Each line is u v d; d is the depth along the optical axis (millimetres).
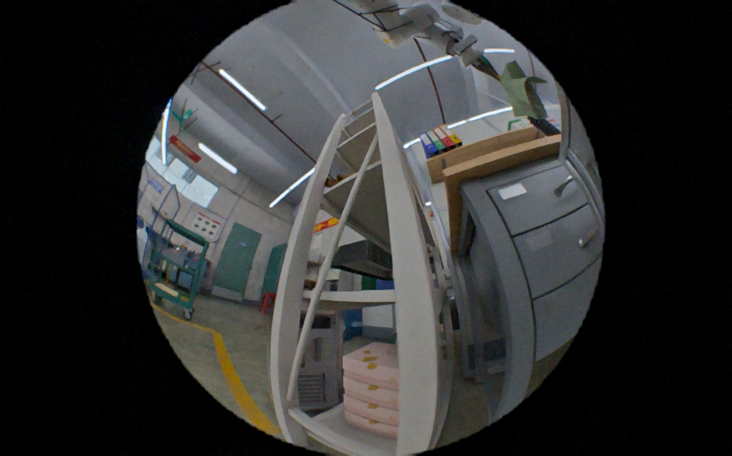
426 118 2396
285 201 4585
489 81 1416
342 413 188
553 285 96
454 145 779
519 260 154
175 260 545
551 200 136
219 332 615
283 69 1418
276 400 121
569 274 79
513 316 119
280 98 1893
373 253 276
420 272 137
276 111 2105
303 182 3456
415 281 135
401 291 138
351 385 214
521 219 167
